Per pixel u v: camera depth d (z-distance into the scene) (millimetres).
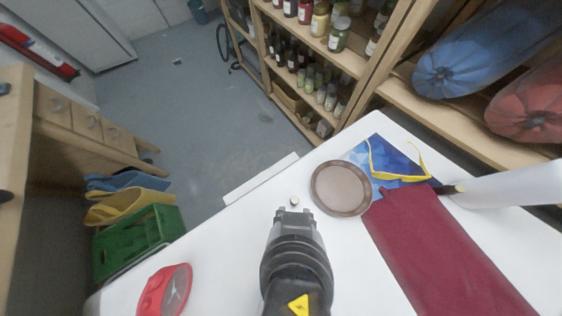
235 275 394
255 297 373
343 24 637
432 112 542
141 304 289
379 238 402
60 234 1003
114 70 2289
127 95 2037
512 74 579
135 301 392
